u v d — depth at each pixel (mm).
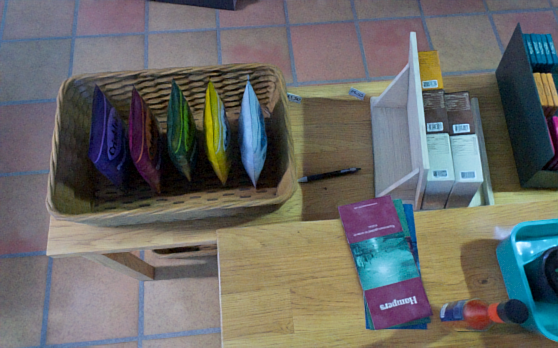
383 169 883
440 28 1806
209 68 816
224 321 649
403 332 651
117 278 1373
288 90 964
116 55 1704
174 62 1700
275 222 845
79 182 807
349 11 1827
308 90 965
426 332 652
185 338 1311
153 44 1730
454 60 1745
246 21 1790
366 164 899
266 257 689
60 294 1349
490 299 674
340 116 942
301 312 658
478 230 717
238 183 867
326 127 930
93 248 814
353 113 946
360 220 712
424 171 656
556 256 618
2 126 1568
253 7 1820
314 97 959
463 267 692
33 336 1300
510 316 484
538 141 786
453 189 731
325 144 914
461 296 674
